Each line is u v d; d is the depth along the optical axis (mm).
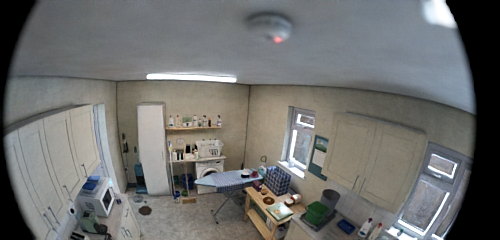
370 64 462
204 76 1900
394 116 956
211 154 3125
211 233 2097
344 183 1215
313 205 1387
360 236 980
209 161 3082
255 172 2559
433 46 101
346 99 1511
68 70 623
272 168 2492
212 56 800
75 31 201
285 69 1040
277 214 1716
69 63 469
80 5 116
